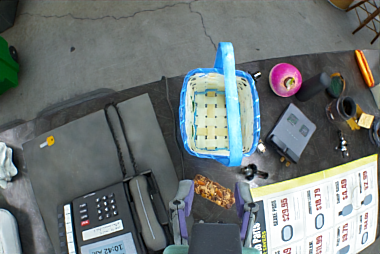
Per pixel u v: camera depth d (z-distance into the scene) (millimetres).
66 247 409
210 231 97
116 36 1656
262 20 1763
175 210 163
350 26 1872
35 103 1537
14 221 467
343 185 564
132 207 464
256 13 1771
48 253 489
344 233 540
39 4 1681
